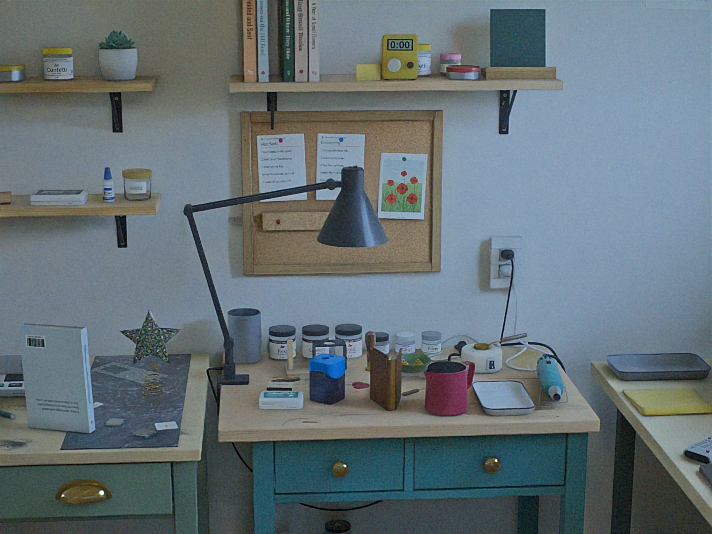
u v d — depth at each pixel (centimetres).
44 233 296.7
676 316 312.8
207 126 293.7
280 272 301.1
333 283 304.5
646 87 299.1
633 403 260.6
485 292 307.8
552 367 276.8
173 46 289.0
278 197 296.9
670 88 299.6
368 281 305.0
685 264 309.8
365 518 319.0
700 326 313.8
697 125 302.1
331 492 265.0
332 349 308.3
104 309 301.9
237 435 256.5
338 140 295.4
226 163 296.0
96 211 280.3
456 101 296.6
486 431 260.3
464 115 297.5
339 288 304.9
